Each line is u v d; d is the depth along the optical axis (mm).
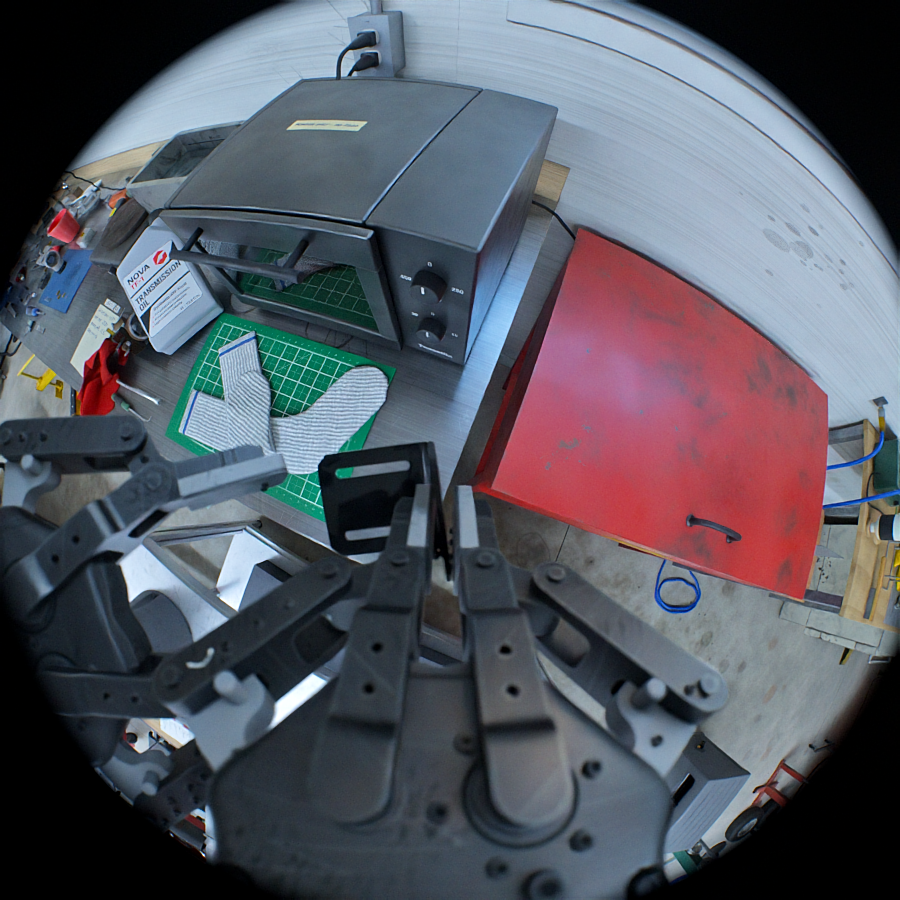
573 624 70
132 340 401
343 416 444
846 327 381
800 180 228
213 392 446
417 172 232
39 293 468
